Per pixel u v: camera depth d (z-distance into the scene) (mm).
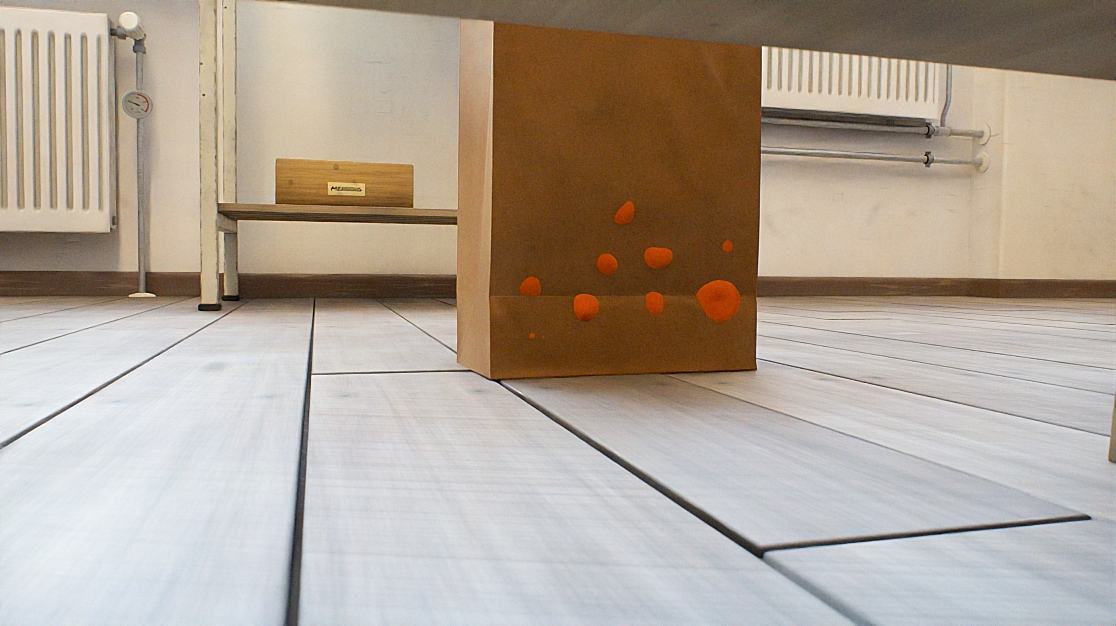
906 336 1118
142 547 267
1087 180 2721
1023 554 269
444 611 223
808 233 2602
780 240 2576
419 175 2125
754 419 502
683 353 717
